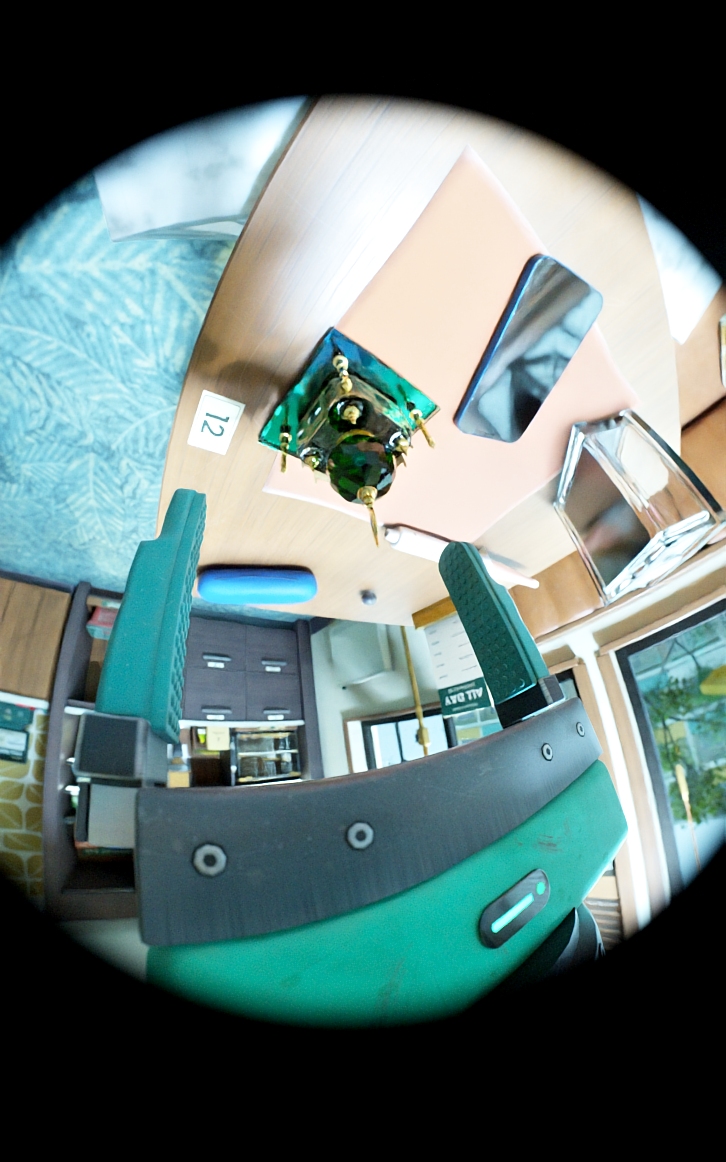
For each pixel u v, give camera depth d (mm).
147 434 869
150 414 807
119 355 605
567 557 828
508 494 300
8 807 864
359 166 67
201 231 159
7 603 1197
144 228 98
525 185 67
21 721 1149
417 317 142
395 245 104
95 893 714
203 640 2000
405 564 411
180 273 471
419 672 1477
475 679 467
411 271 116
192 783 1743
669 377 156
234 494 257
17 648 1140
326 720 2089
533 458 253
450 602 529
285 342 150
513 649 94
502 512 328
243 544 324
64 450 804
